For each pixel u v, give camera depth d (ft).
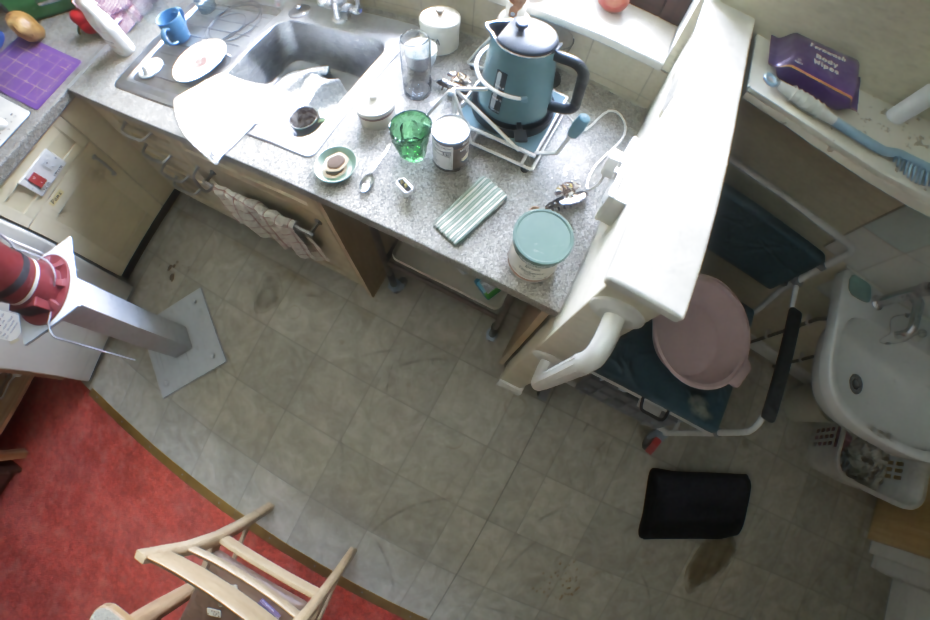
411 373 5.569
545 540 5.138
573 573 5.039
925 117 1.931
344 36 3.362
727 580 4.964
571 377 2.229
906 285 2.947
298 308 5.726
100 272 4.799
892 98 1.932
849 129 1.824
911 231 2.520
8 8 3.298
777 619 4.801
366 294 5.780
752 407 5.518
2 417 4.629
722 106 1.771
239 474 5.236
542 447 5.394
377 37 3.282
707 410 3.734
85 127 3.653
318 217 3.587
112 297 3.910
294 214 3.960
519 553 5.100
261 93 3.715
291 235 3.877
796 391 5.300
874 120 1.920
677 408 3.741
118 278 5.244
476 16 3.081
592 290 1.993
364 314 5.722
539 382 2.855
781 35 1.969
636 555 5.085
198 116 3.085
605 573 5.035
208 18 3.440
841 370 3.454
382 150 3.021
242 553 3.719
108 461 5.176
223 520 5.092
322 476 5.268
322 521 5.143
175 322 5.614
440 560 5.069
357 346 5.631
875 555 4.940
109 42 3.143
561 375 2.325
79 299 2.981
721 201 3.181
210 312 5.695
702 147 1.705
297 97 3.629
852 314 3.109
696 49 1.860
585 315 2.137
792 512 5.164
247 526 4.426
